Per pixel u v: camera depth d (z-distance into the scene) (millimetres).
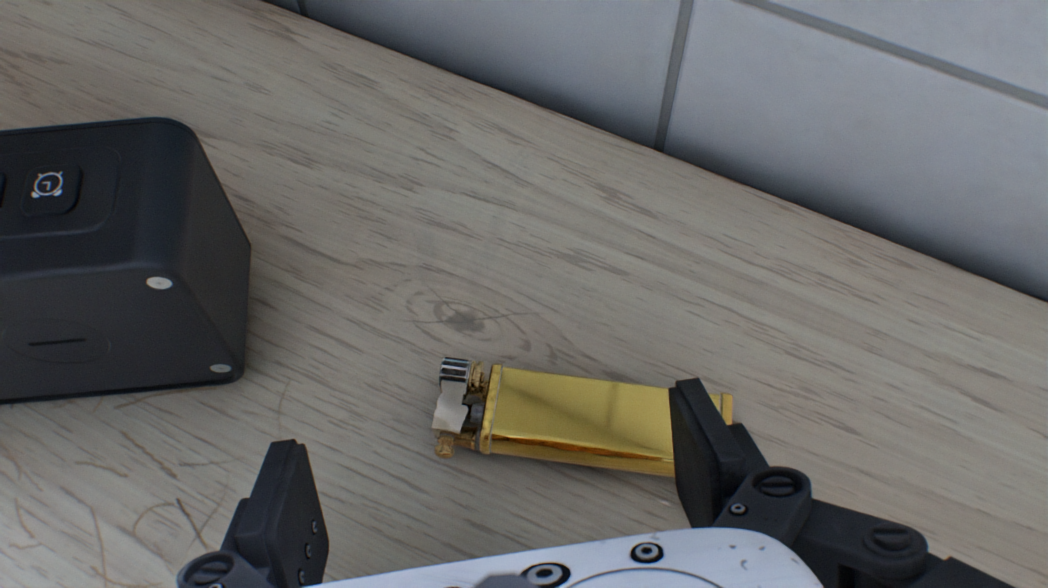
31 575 236
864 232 286
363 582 146
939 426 254
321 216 290
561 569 140
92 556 238
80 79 320
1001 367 263
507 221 289
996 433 253
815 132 277
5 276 199
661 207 291
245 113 311
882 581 152
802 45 252
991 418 255
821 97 264
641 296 275
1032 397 258
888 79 248
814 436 253
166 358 243
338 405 259
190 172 221
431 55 336
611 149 302
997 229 274
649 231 286
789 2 243
